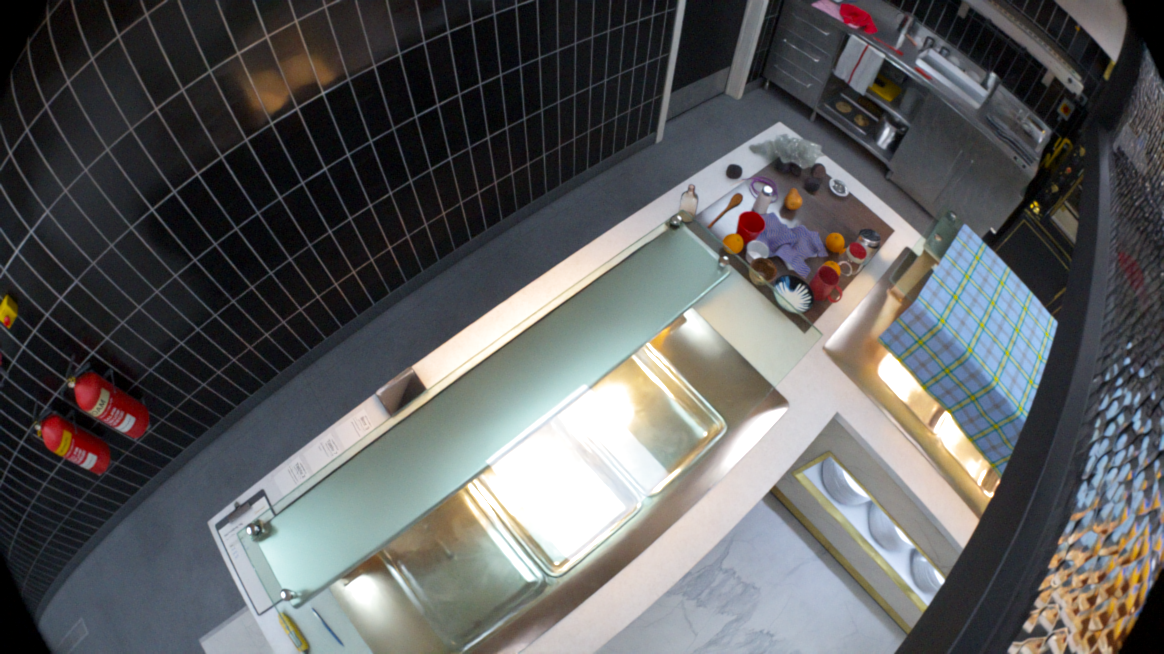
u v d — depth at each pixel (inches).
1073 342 9.15
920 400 59.34
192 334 66.00
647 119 115.74
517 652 42.19
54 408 47.26
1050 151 90.98
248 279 68.75
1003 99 95.51
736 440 53.18
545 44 77.83
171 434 74.08
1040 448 7.87
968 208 104.37
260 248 66.85
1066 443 7.43
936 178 108.25
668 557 47.30
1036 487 7.06
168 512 76.29
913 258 66.34
